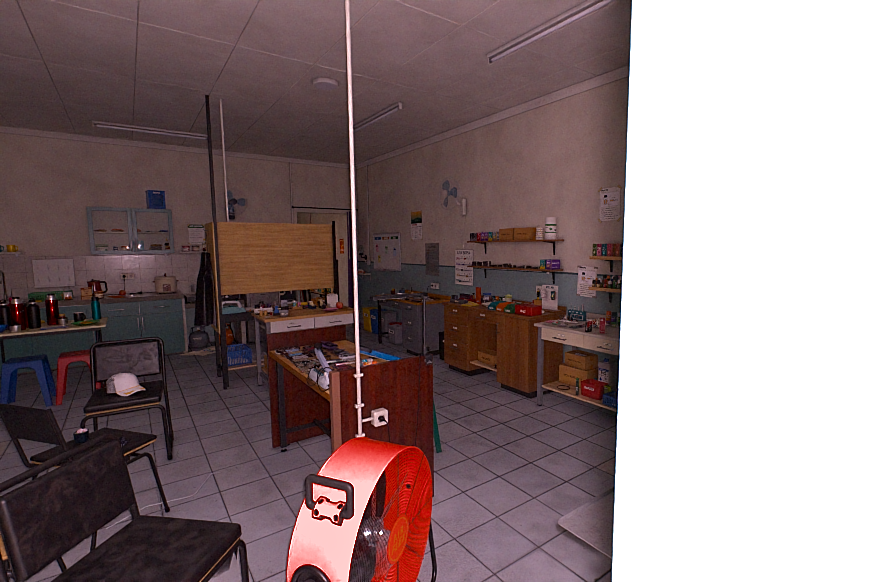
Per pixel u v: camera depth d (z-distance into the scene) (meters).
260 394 4.410
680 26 0.188
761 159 0.167
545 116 4.442
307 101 4.484
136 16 2.808
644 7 0.200
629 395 0.219
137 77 3.814
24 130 5.407
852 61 0.145
